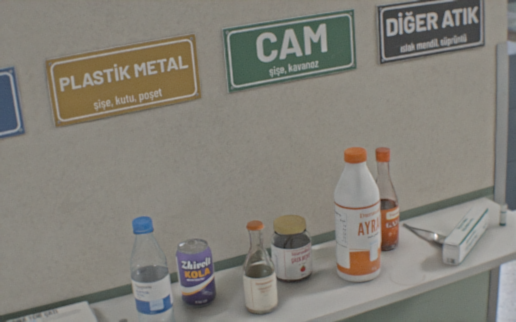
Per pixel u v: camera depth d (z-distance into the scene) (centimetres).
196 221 151.8
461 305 186.2
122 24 135.0
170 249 151.4
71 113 135.8
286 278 149.2
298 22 147.3
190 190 149.3
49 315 140.3
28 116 133.3
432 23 158.8
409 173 168.0
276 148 153.8
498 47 167.5
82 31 132.6
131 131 141.4
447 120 167.9
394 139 163.9
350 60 153.9
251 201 155.1
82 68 134.2
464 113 169.2
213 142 148.3
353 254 145.5
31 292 142.9
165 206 148.3
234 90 146.4
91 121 138.0
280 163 155.1
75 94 135.1
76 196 140.9
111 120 139.4
